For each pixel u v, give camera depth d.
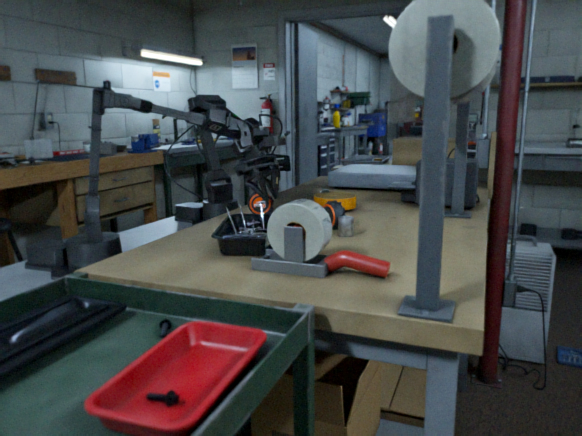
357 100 10.168
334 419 1.152
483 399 1.960
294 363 0.676
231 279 0.808
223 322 0.703
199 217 1.735
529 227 3.679
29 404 0.516
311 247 0.814
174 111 1.216
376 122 10.892
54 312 0.704
